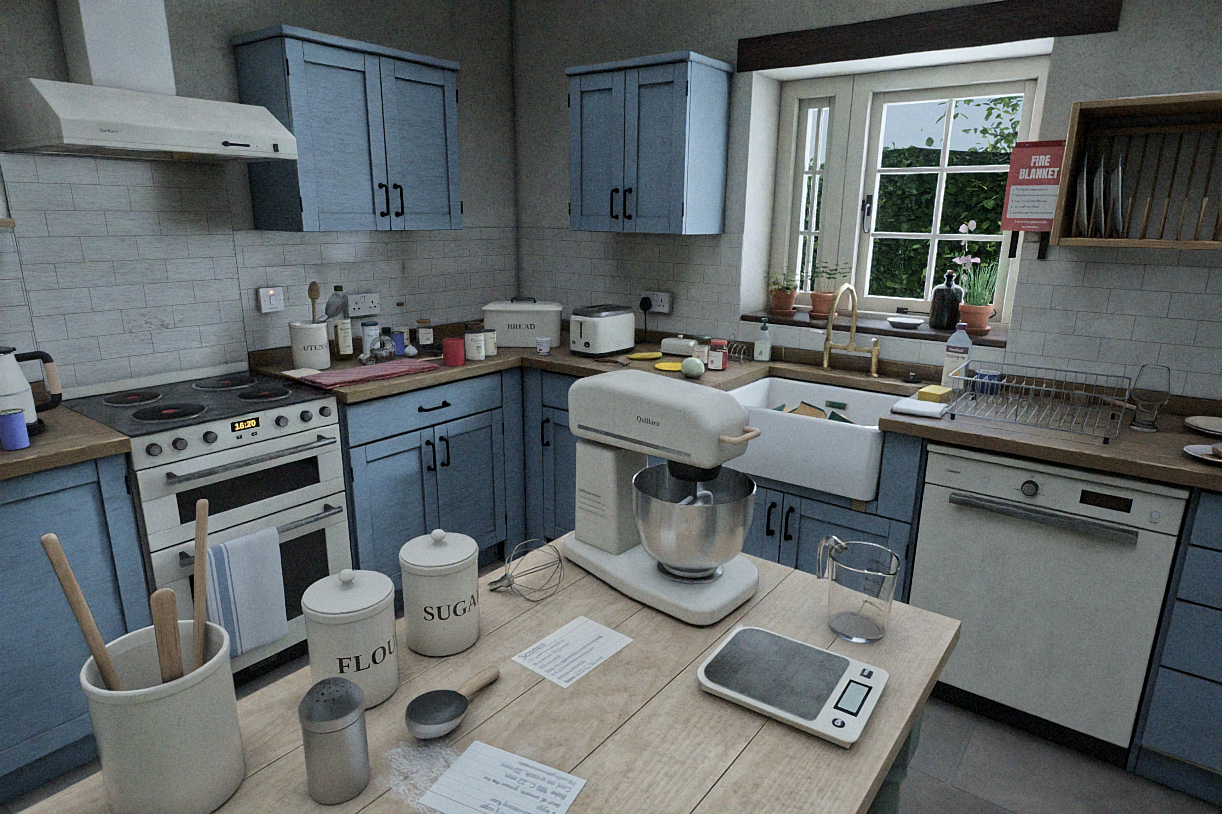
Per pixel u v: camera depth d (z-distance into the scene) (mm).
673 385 1203
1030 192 2305
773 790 815
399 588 2729
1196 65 2044
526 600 1208
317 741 766
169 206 2420
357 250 3002
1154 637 2006
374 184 2660
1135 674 1927
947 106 2707
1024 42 2290
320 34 2395
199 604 804
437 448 2762
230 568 2123
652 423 1160
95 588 1915
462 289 3484
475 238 3495
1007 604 2086
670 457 1153
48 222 2169
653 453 1175
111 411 2138
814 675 983
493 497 3063
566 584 1262
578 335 2979
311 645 917
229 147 2080
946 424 2082
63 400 2250
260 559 2190
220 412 2142
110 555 1931
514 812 779
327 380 2442
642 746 880
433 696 923
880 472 2245
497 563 3209
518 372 3046
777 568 1328
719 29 2857
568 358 2965
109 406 2192
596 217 3000
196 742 746
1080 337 2337
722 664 1005
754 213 3012
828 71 2787
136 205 2343
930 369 2624
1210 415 2170
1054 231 2087
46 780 1954
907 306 2932
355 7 2829
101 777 822
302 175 2439
